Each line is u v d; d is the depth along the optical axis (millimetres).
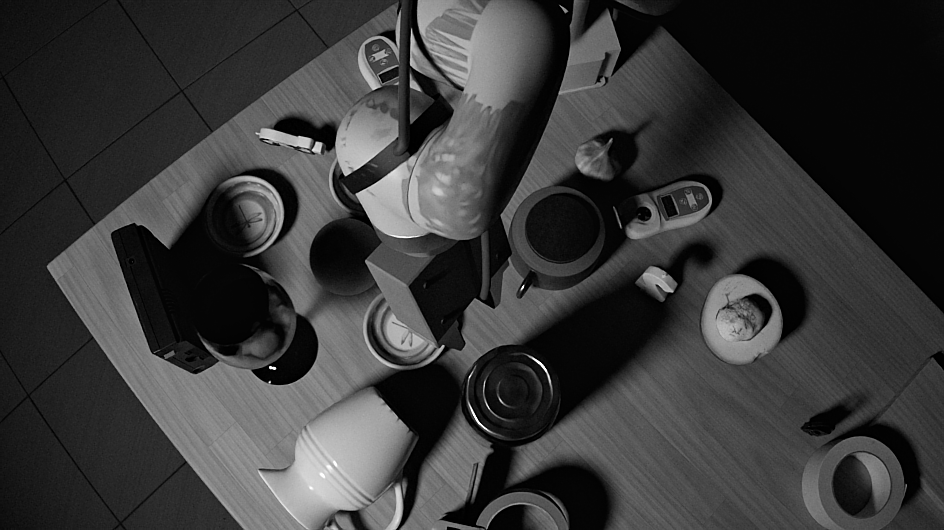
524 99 512
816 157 2170
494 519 843
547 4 526
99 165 1531
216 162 866
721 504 935
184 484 1391
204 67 1691
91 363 1395
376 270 575
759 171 1111
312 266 821
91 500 1305
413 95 522
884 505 949
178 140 1617
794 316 1053
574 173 1020
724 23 2222
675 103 1104
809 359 1039
